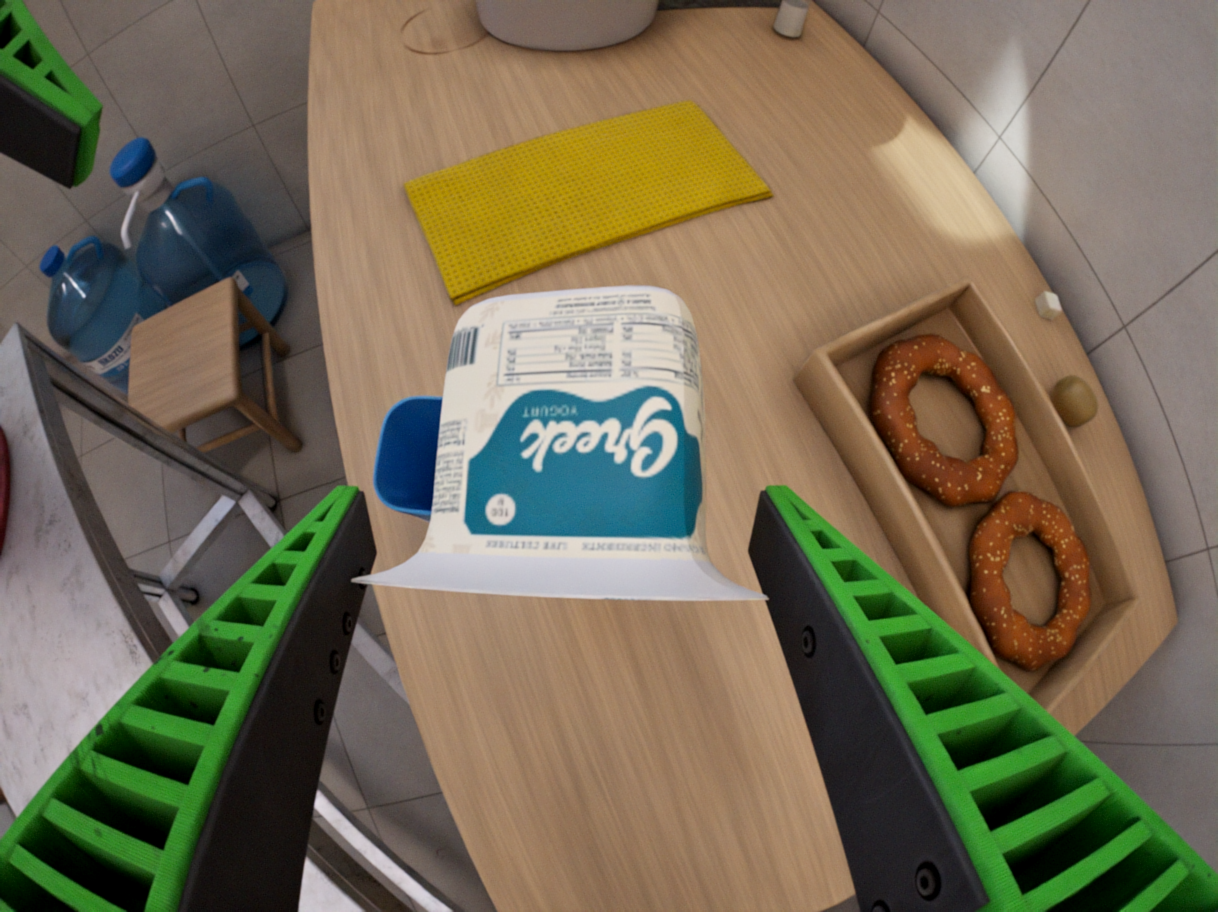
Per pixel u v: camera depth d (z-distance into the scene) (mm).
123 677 302
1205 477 349
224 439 993
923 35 508
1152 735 427
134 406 848
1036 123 426
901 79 586
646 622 377
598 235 460
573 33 519
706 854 328
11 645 288
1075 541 375
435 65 537
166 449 723
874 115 552
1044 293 469
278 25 755
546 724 352
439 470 91
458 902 889
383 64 538
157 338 892
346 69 536
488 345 93
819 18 620
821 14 626
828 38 602
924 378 436
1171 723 396
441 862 916
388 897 312
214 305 918
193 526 1081
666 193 480
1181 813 344
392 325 432
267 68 835
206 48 708
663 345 88
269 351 1102
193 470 811
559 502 85
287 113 967
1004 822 51
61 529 329
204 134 892
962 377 416
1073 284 471
